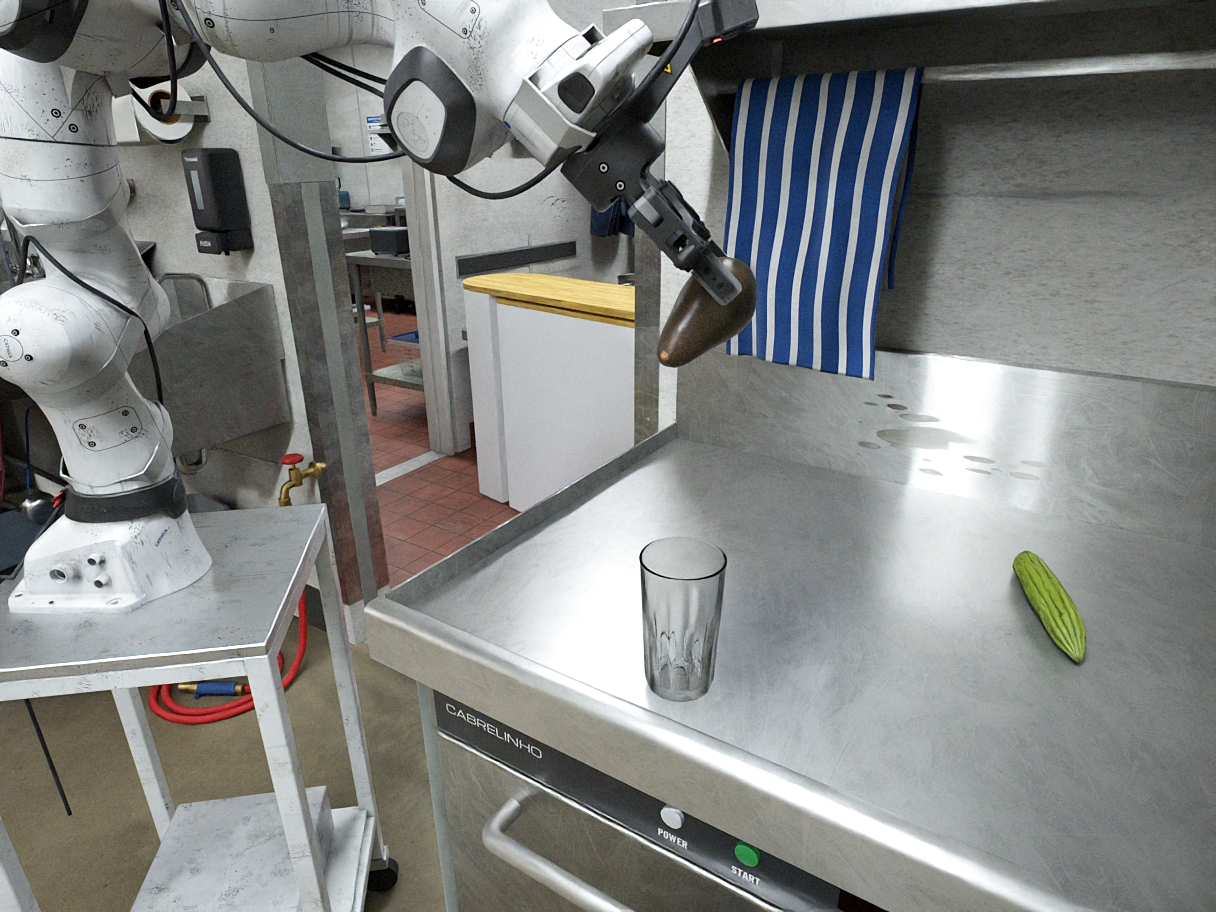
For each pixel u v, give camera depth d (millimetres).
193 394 1747
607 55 494
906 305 1063
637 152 553
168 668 817
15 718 1921
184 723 1894
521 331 2715
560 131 539
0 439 3372
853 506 1048
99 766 1765
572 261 4161
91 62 689
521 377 2789
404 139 613
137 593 897
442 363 3463
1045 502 1017
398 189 7630
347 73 7508
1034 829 539
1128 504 963
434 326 3409
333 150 7968
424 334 3445
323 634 2261
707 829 635
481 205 3475
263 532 1076
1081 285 940
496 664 682
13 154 729
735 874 633
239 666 831
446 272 3371
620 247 4547
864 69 997
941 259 1019
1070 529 977
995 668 711
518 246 3752
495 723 755
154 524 903
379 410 4318
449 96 560
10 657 804
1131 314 921
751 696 678
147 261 2167
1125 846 524
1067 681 692
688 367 1256
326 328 1905
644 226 539
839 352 959
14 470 3400
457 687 720
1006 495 1042
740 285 572
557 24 539
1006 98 921
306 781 1720
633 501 1070
